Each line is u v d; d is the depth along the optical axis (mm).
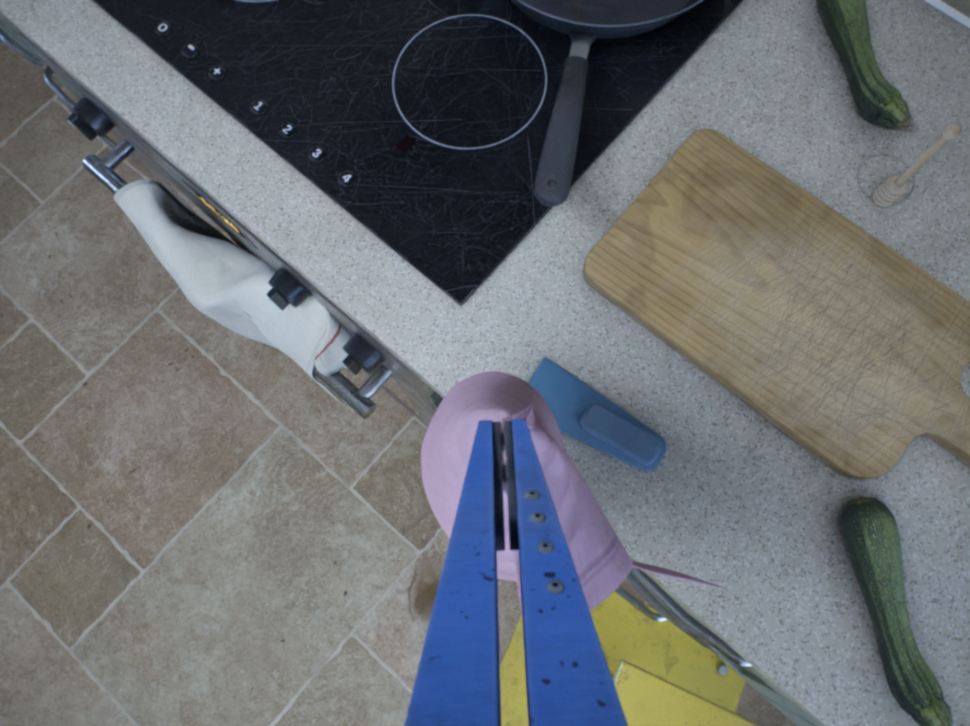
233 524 1496
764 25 691
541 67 682
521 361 618
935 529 572
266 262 841
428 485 315
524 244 645
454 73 684
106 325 1615
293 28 704
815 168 652
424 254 640
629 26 631
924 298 600
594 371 614
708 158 639
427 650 116
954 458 585
